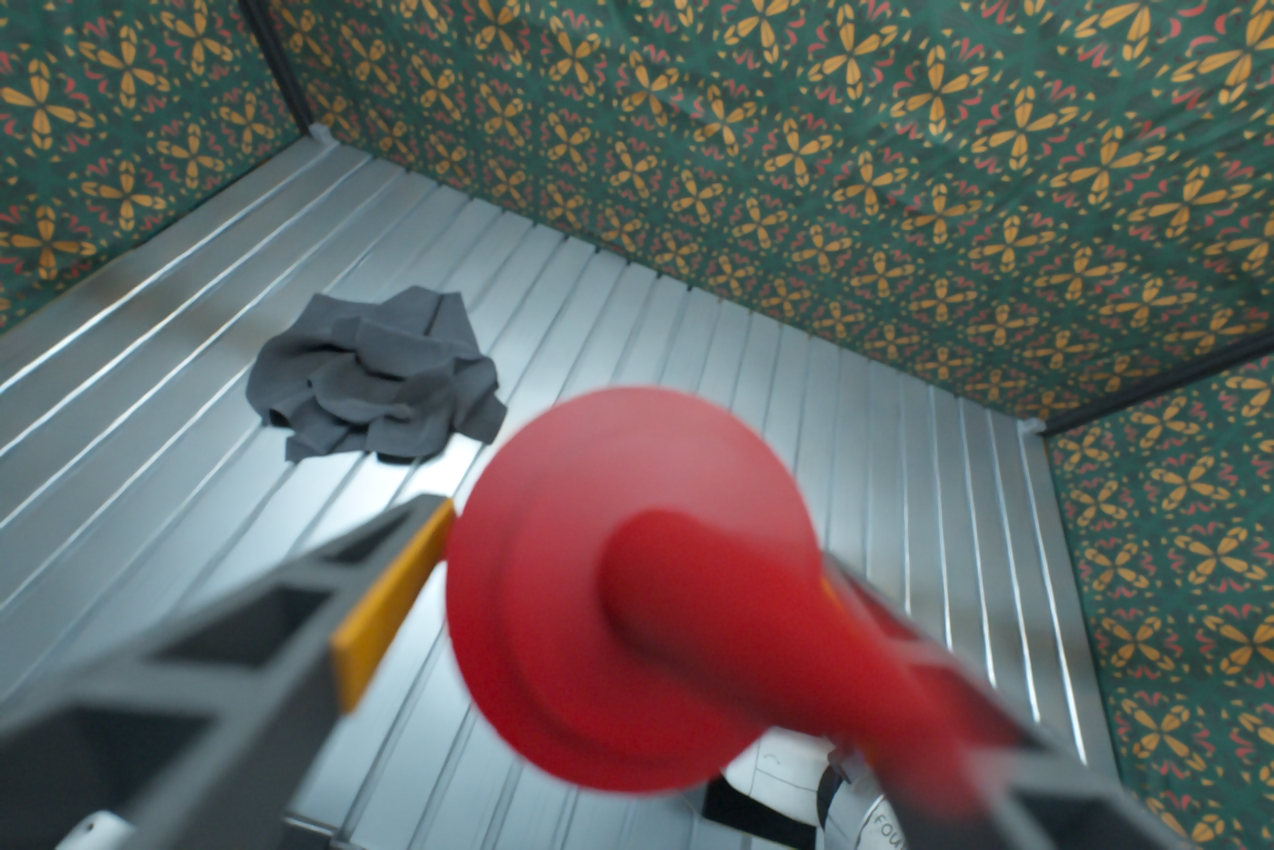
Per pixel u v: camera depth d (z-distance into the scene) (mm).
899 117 404
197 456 396
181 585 351
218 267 490
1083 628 523
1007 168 411
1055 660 495
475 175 604
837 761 194
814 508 517
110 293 449
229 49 495
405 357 469
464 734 356
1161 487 508
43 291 423
